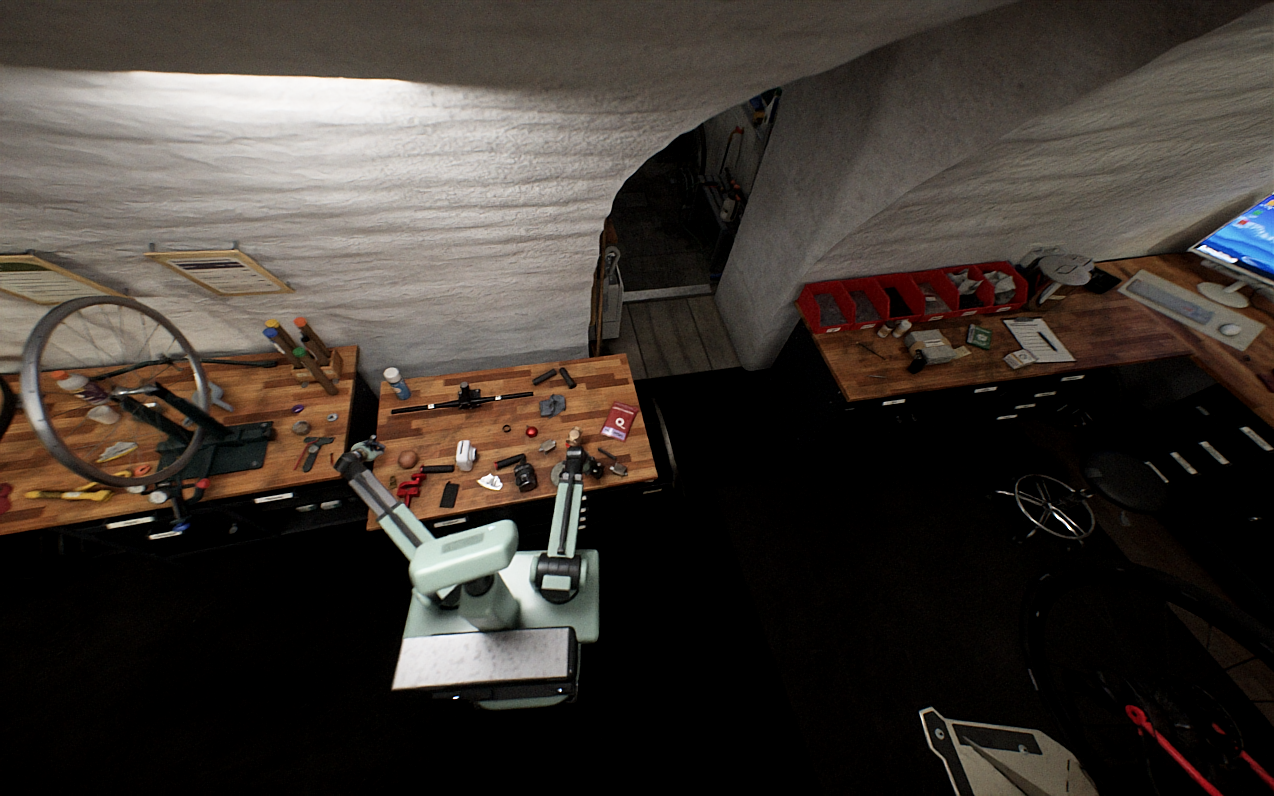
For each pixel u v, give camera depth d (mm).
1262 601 2744
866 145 2111
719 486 3027
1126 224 2873
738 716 2389
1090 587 2886
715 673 2473
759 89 1062
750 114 3523
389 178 1387
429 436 2164
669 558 2756
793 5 698
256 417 2160
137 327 2140
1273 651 1136
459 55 808
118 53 776
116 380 2215
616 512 2557
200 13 652
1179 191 2595
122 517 2023
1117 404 2982
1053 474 3267
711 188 4007
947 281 2801
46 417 1442
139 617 2470
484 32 739
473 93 971
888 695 2496
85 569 2572
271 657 2402
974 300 2819
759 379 3520
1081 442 3426
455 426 2200
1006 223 2568
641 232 4325
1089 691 1445
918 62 1785
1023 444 3376
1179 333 2858
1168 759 2490
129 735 2244
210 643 2423
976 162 1912
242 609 2502
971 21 1575
